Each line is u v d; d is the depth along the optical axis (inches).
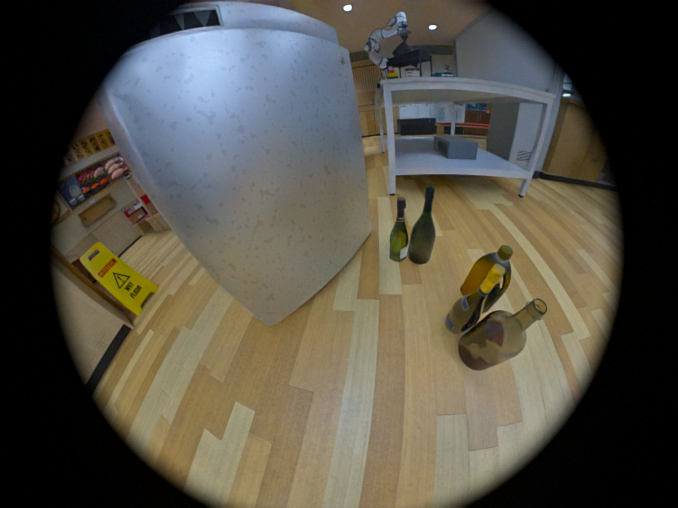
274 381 18.22
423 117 145.68
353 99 18.80
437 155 50.32
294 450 11.55
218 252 13.92
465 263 26.16
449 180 53.42
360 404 14.91
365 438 11.94
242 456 10.65
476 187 46.54
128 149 6.03
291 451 11.46
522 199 36.73
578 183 36.58
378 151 107.58
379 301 24.97
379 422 13.00
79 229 52.44
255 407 15.57
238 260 15.63
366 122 181.21
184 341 23.98
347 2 48.40
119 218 85.76
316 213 20.46
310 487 8.29
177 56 5.00
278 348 21.90
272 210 16.03
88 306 16.34
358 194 26.76
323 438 12.48
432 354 17.30
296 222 18.74
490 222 32.46
